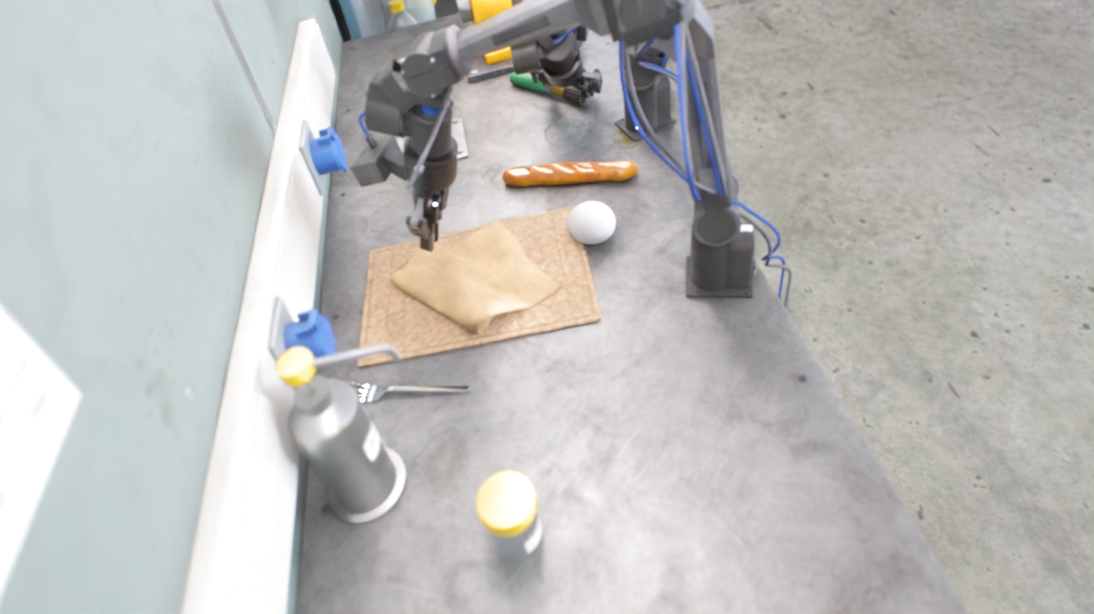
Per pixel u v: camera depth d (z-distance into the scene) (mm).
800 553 668
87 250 493
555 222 1079
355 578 726
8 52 450
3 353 390
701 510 716
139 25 649
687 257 976
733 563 672
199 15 807
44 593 381
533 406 845
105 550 441
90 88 542
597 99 1329
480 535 738
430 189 882
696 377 835
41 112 473
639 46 1098
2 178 421
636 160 1168
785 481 723
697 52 693
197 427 596
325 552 753
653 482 748
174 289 609
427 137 834
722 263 886
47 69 490
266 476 638
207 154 745
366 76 1569
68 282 464
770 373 821
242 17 968
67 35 524
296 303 834
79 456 436
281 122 1026
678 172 830
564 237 1051
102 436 464
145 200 591
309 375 646
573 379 864
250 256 806
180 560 524
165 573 501
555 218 1086
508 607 679
